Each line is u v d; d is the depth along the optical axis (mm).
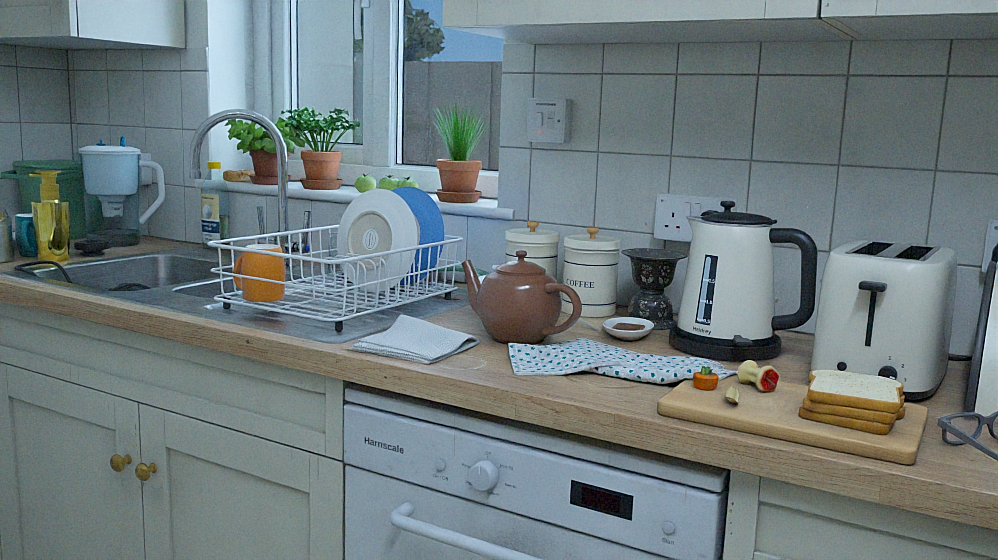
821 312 1251
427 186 2151
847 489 981
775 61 1542
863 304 1206
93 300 1645
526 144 1816
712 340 1391
